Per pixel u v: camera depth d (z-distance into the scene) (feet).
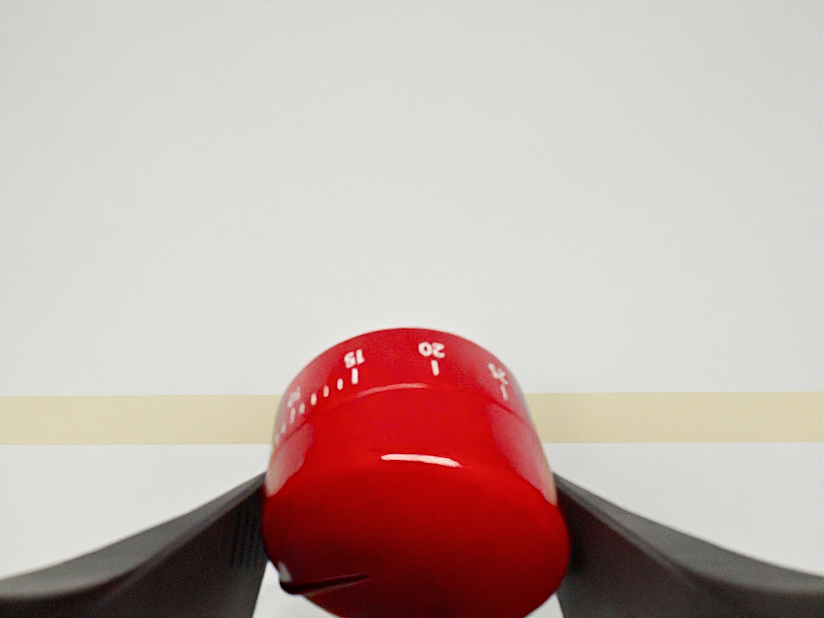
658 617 0.248
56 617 0.184
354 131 1.073
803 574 0.213
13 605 0.165
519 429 0.356
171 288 0.984
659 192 1.017
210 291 0.981
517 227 1.003
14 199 1.047
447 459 0.305
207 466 0.890
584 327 0.943
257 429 0.905
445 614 0.383
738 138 1.047
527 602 0.365
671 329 0.939
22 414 0.922
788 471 0.865
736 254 0.976
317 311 0.964
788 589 0.172
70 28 1.169
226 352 0.946
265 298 0.974
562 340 0.938
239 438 0.902
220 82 1.116
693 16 1.136
